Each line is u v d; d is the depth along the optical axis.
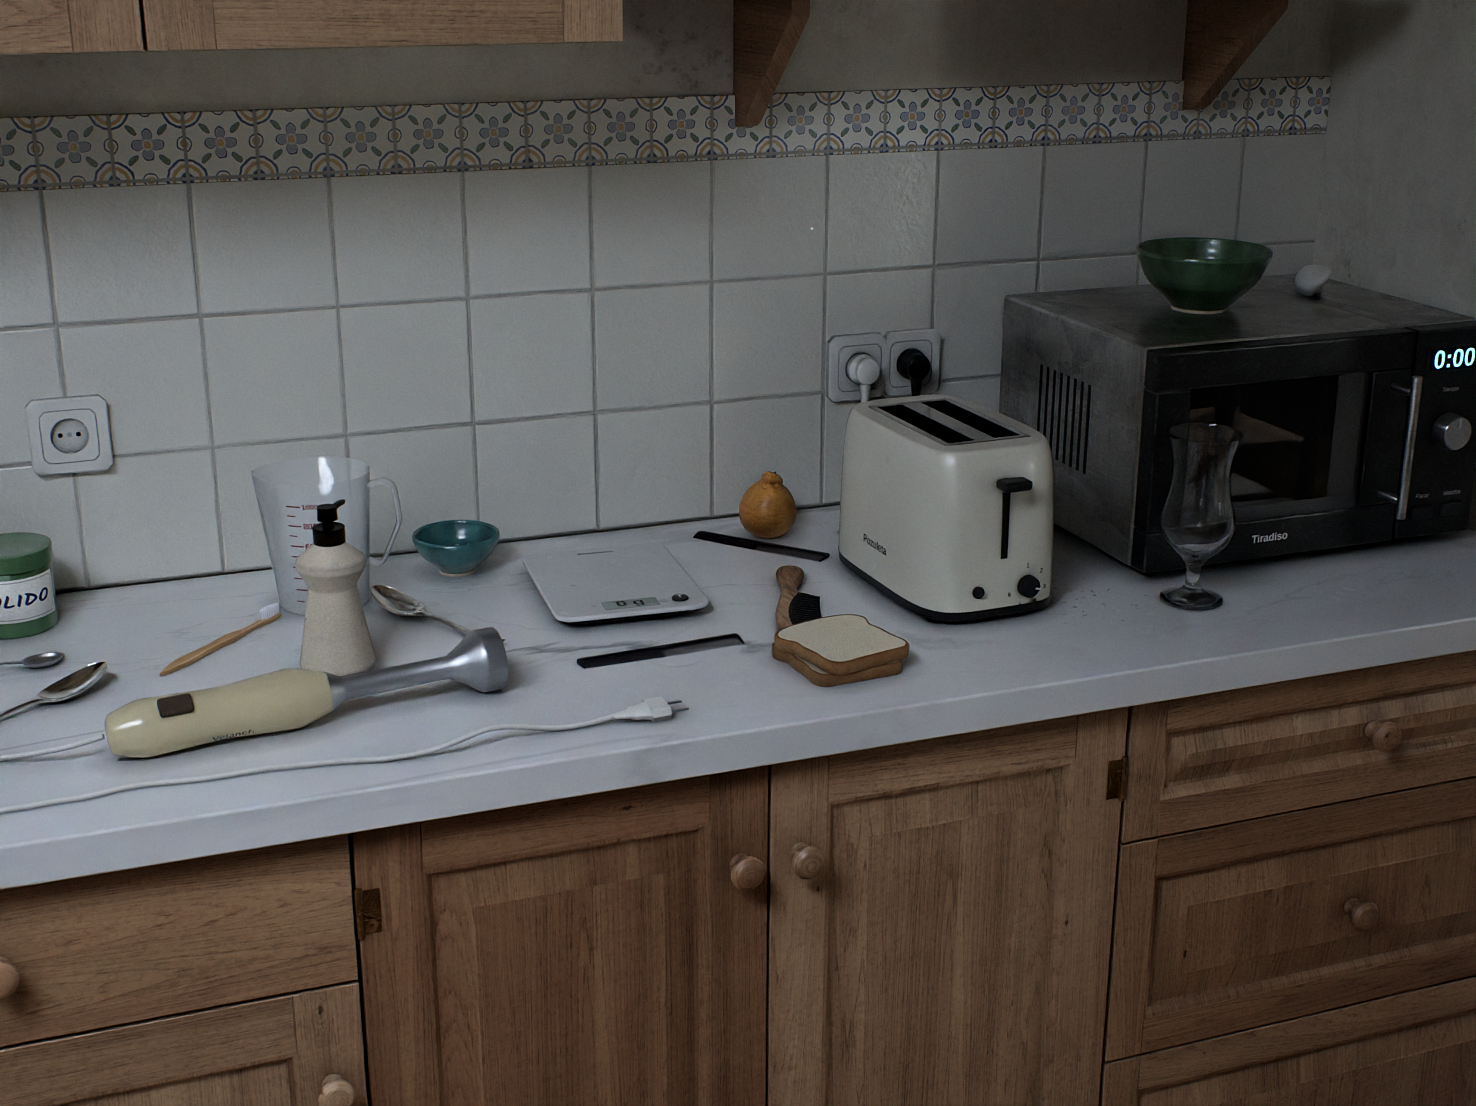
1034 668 1.874
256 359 2.083
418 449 2.181
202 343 2.056
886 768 1.827
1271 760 2.011
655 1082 1.844
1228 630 1.975
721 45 2.173
